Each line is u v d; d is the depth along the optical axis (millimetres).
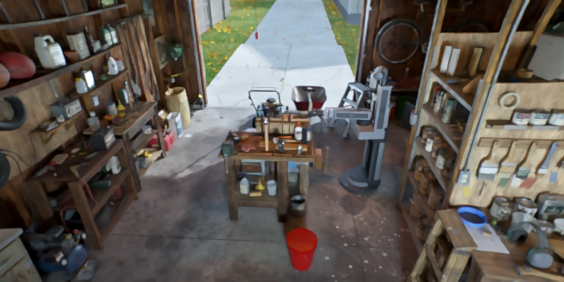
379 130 3503
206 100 6153
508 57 2849
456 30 4929
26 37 2969
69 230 3214
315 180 4131
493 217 2308
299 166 4315
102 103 4027
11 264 2306
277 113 5439
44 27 3145
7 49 2815
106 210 3320
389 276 2883
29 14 3009
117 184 3387
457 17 5137
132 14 4661
